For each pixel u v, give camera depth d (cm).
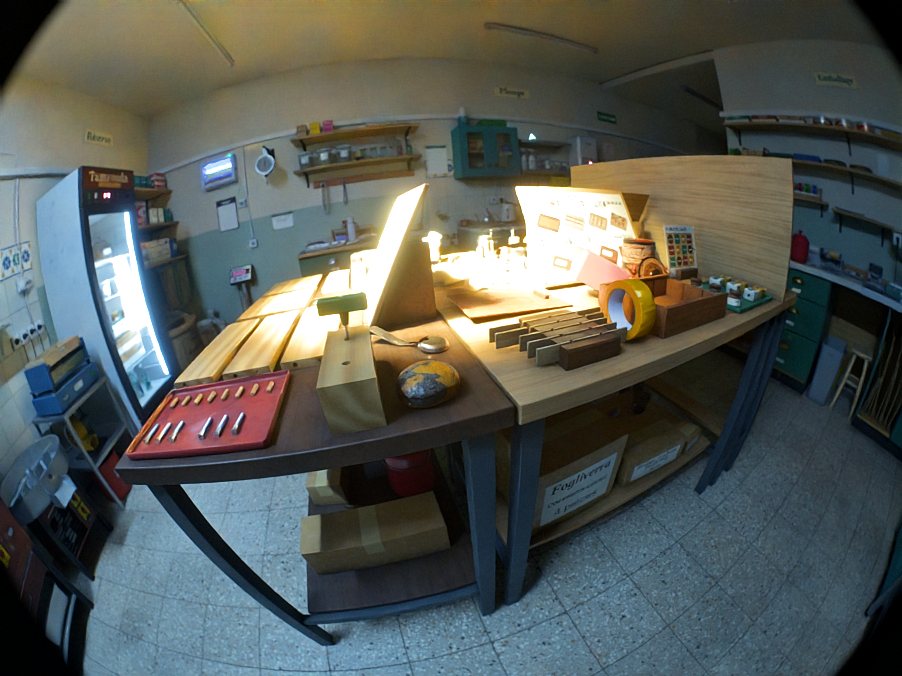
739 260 79.7
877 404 69.6
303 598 74.6
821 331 110.6
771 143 142.0
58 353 67.1
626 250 83.2
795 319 130.2
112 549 59.8
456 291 93.6
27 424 45.4
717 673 27.5
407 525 70.9
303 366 53.7
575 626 63.4
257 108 218.9
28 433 44.5
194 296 258.2
